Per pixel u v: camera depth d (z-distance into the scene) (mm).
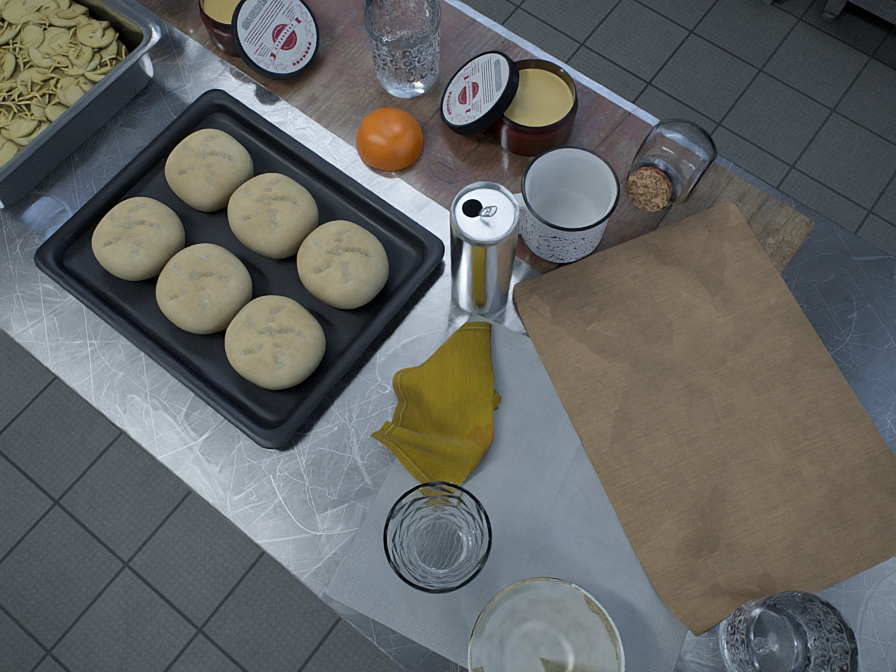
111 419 725
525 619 647
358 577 673
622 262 775
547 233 725
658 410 723
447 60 866
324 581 673
